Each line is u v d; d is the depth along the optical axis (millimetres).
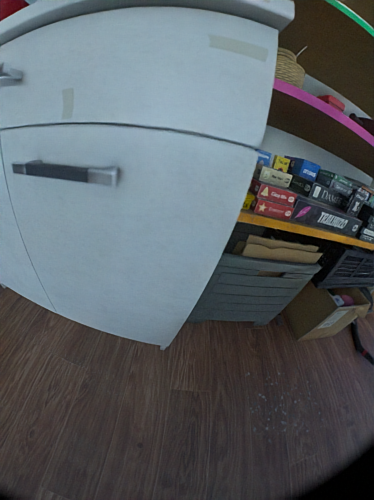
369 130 209
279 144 725
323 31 151
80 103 157
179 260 235
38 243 283
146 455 155
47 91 153
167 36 111
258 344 478
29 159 201
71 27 110
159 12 97
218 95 133
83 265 282
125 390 332
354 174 639
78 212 227
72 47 124
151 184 190
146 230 220
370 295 373
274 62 102
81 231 243
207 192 182
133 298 302
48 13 89
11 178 224
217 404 292
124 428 224
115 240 238
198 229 206
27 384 264
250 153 153
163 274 254
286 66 212
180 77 131
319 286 410
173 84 136
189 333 542
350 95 325
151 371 400
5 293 527
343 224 321
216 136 153
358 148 265
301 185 427
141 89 143
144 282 272
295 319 522
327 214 323
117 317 358
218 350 473
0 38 102
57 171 157
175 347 486
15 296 534
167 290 272
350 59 170
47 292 381
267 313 506
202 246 217
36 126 193
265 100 124
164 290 273
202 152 163
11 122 177
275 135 709
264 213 358
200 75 127
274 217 360
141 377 378
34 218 253
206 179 176
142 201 202
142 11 98
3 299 499
